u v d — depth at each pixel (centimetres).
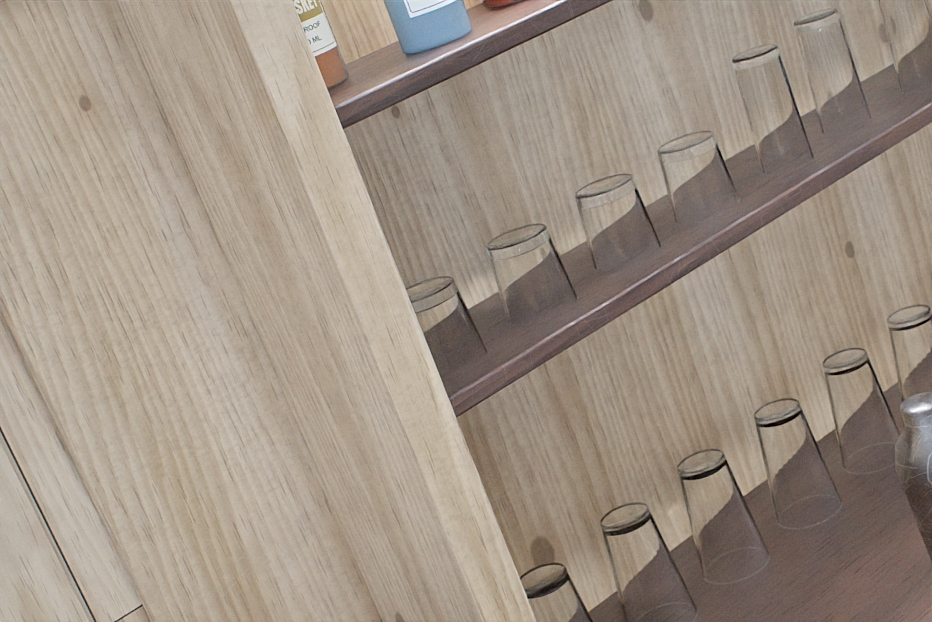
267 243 175.4
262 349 187.6
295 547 191.8
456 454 177.2
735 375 233.1
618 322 219.4
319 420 186.1
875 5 245.9
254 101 163.7
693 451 229.1
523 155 208.2
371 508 187.2
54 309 172.5
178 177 180.0
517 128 207.4
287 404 190.0
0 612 173.2
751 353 234.7
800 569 211.9
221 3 159.5
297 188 165.7
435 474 175.8
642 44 218.9
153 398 179.9
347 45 191.8
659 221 212.1
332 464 189.0
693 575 219.4
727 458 233.1
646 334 222.5
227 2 158.7
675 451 227.0
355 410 178.9
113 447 177.4
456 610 184.1
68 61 171.7
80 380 174.7
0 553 172.8
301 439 191.4
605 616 216.9
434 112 199.7
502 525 209.8
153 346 179.5
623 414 220.9
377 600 197.4
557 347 186.0
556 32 210.1
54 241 172.0
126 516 178.8
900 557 206.7
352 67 187.4
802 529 221.3
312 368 181.4
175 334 181.0
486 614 181.0
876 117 224.2
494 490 208.7
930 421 183.4
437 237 201.1
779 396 238.7
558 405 214.1
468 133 202.9
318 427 187.1
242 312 185.8
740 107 230.4
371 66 183.4
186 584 183.6
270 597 190.2
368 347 170.5
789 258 238.2
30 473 174.2
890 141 217.6
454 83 201.2
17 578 174.1
